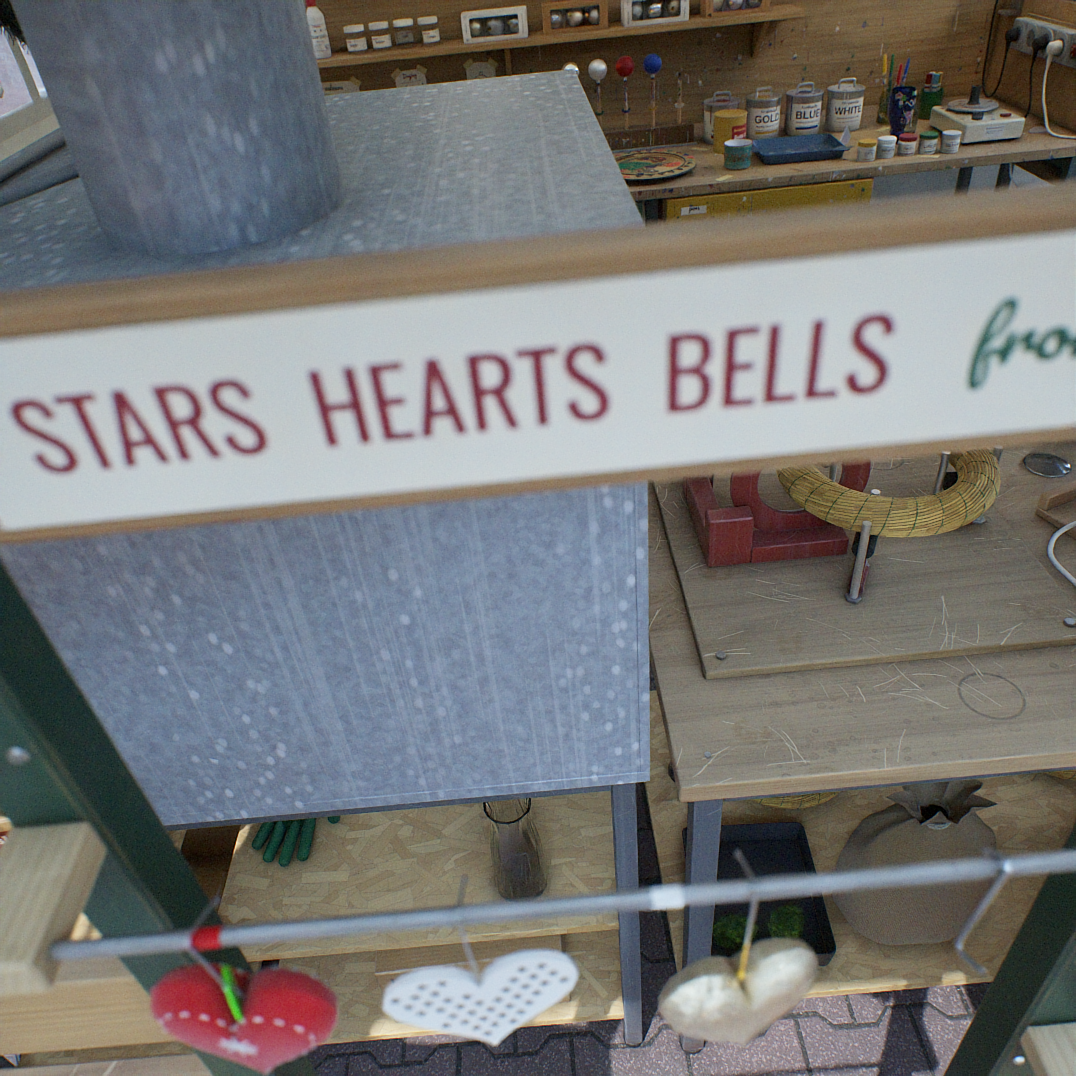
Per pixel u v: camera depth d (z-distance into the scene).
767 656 1.094
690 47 2.911
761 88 2.743
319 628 0.827
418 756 0.953
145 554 0.763
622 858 1.125
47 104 2.043
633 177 2.512
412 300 0.263
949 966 1.373
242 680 0.866
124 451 0.290
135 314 0.264
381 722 0.915
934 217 0.257
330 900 1.304
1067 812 1.568
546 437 0.295
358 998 1.477
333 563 0.779
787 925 1.423
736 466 0.309
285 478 0.300
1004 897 1.454
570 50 2.900
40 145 0.954
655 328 0.272
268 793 0.982
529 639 0.850
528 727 0.932
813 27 2.891
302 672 0.863
